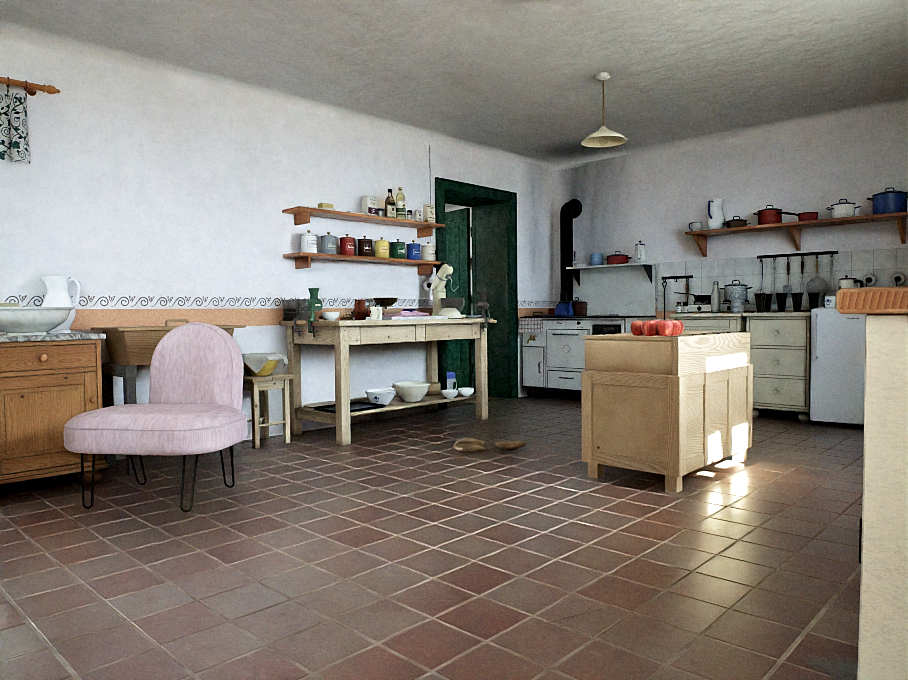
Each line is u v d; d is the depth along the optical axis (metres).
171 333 3.379
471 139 5.911
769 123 5.441
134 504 2.970
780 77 4.369
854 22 3.516
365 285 5.236
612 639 1.696
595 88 4.583
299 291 4.800
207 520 2.730
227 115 4.371
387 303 5.168
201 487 3.260
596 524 2.629
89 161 3.765
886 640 0.707
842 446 4.045
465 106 4.962
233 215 4.417
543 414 5.511
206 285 4.290
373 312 4.467
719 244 5.821
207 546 2.418
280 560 2.277
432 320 4.797
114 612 1.876
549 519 2.703
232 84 4.357
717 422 3.369
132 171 3.940
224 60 3.990
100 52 3.767
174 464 3.775
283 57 3.962
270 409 4.645
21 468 3.058
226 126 4.367
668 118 5.308
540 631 1.746
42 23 3.418
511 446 4.052
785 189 5.427
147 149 4.000
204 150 4.262
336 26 3.544
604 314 6.596
